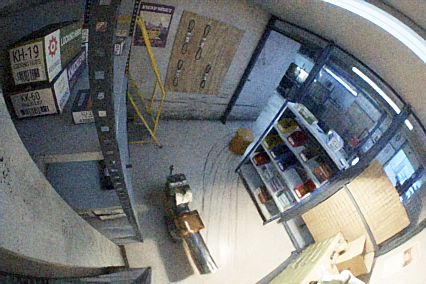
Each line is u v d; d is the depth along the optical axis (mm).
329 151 1221
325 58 1371
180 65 2140
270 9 1634
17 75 150
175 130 2738
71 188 465
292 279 889
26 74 171
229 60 2384
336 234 1194
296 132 1691
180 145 2538
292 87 6321
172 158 2300
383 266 470
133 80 1889
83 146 283
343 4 372
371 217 929
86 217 660
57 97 270
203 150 2644
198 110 3001
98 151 294
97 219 689
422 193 552
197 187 2109
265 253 1674
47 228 171
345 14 514
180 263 1324
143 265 1165
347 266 745
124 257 1133
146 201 1701
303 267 998
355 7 330
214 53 2192
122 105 932
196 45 1987
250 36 2159
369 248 766
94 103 211
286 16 1558
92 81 184
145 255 1253
